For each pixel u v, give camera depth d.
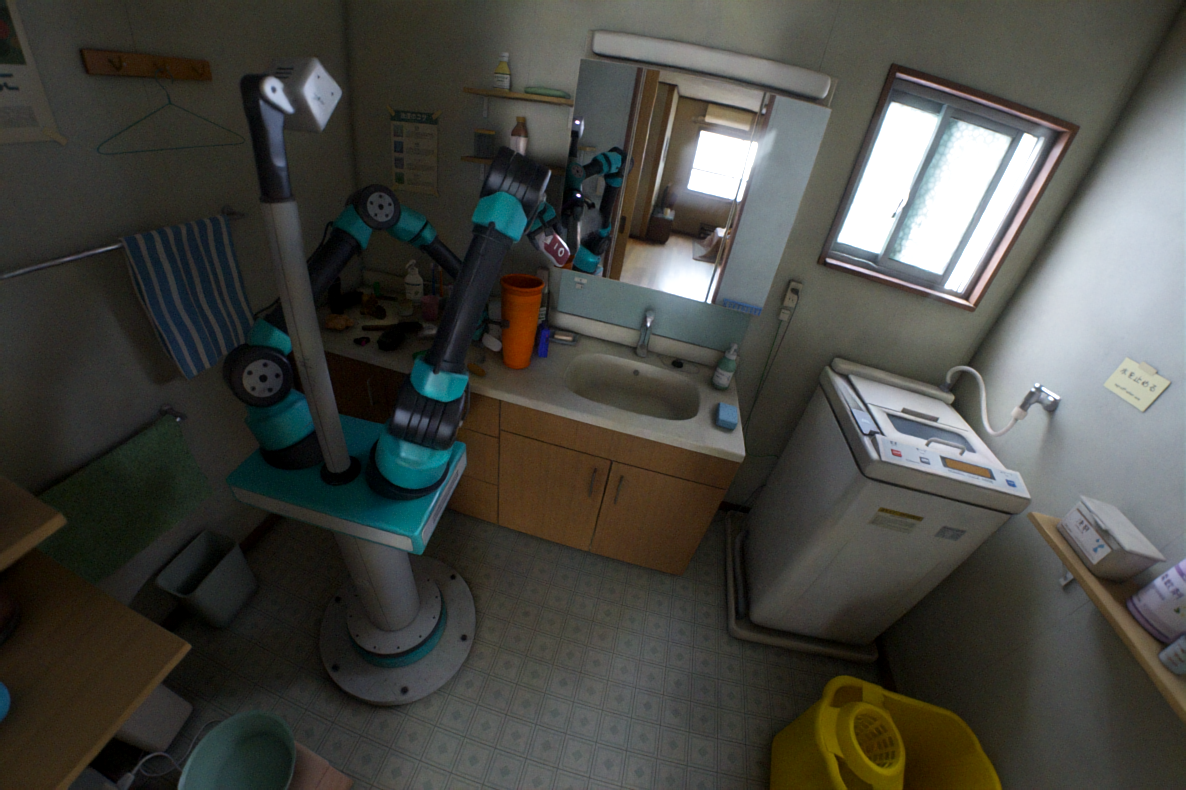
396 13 1.198
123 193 0.786
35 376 0.698
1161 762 0.561
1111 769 0.634
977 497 0.990
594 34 1.023
